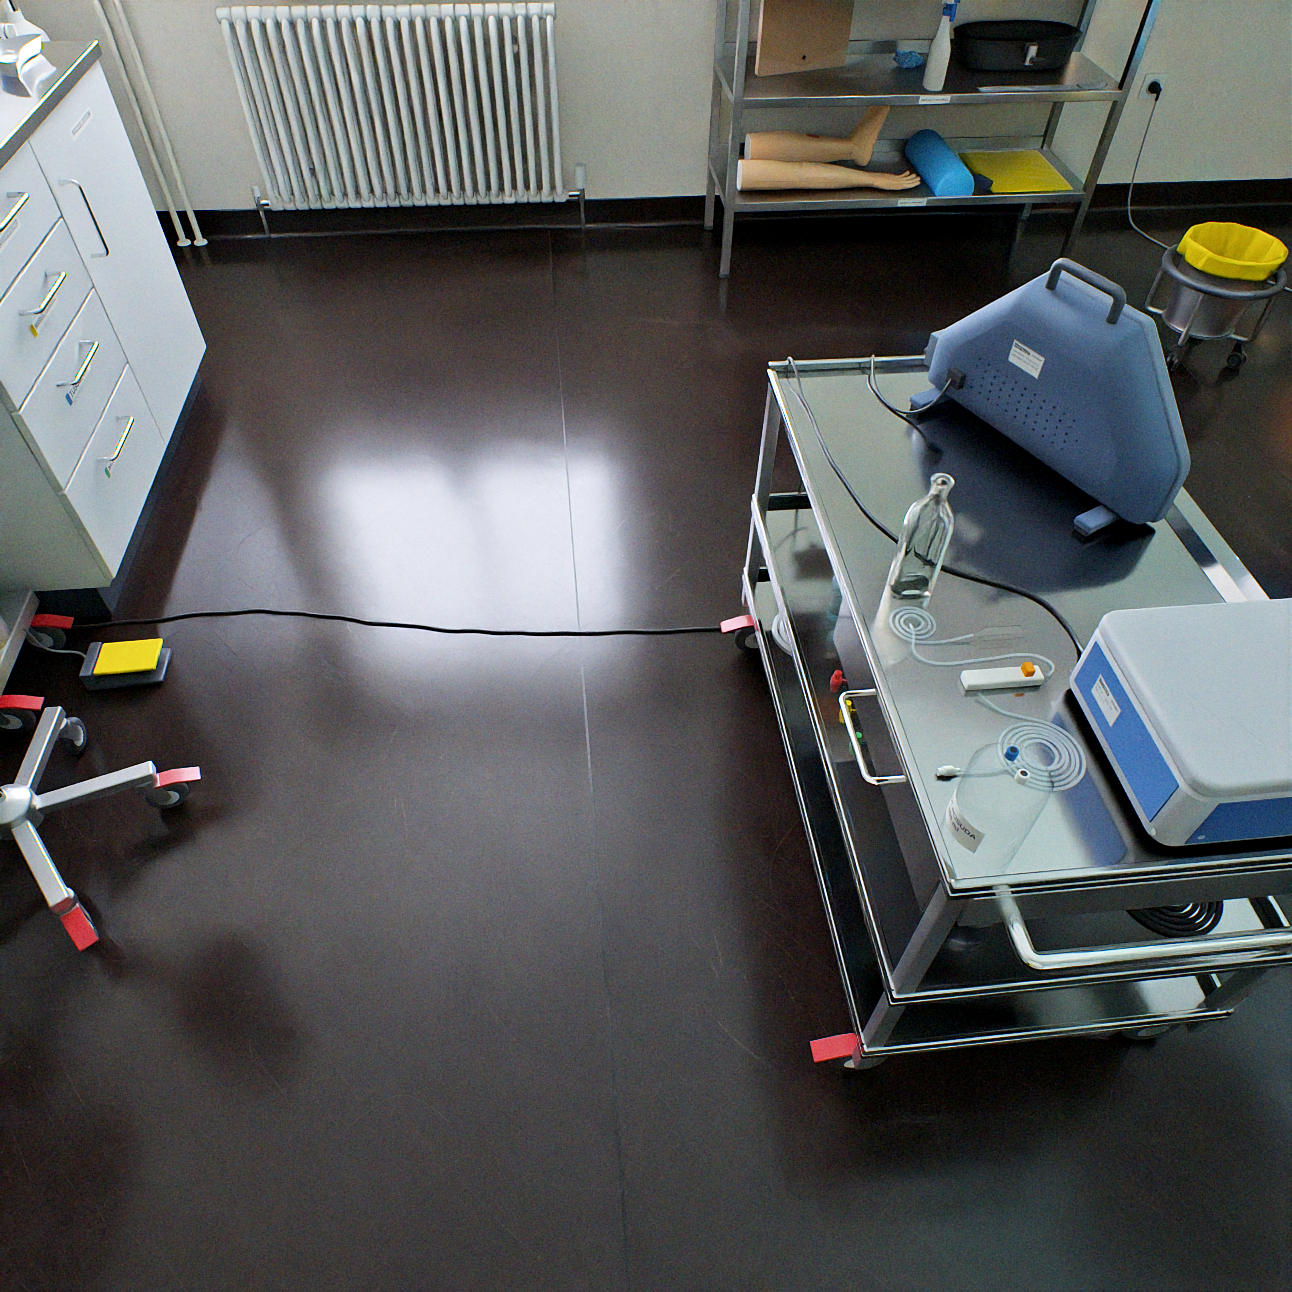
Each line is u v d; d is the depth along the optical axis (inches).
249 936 65.62
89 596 84.09
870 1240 53.96
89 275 82.30
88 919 64.20
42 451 72.80
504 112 124.40
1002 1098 59.24
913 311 125.82
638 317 123.61
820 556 69.65
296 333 119.57
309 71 118.11
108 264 85.90
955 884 38.16
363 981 63.61
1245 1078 60.28
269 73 117.94
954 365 59.11
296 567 90.69
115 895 67.53
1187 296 112.84
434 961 64.62
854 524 54.06
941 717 44.71
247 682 80.98
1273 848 40.22
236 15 113.80
